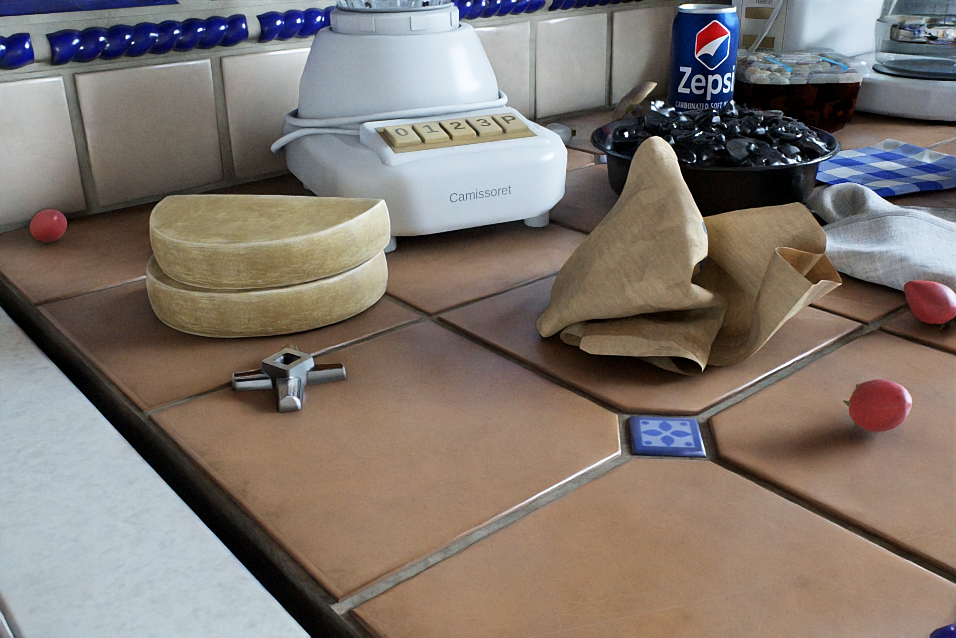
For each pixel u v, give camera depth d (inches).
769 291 17.25
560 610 11.73
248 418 16.30
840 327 19.29
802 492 13.96
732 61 32.97
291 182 30.51
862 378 17.26
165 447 15.83
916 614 11.54
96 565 13.00
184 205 20.82
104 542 13.48
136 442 17.21
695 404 16.42
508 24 35.59
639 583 12.16
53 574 12.84
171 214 20.42
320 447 15.38
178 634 11.73
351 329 19.75
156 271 20.28
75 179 26.96
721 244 19.31
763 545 12.83
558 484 14.32
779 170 24.94
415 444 15.42
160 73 27.62
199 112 28.78
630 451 15.26
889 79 37.21
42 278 22.82
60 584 12.64
